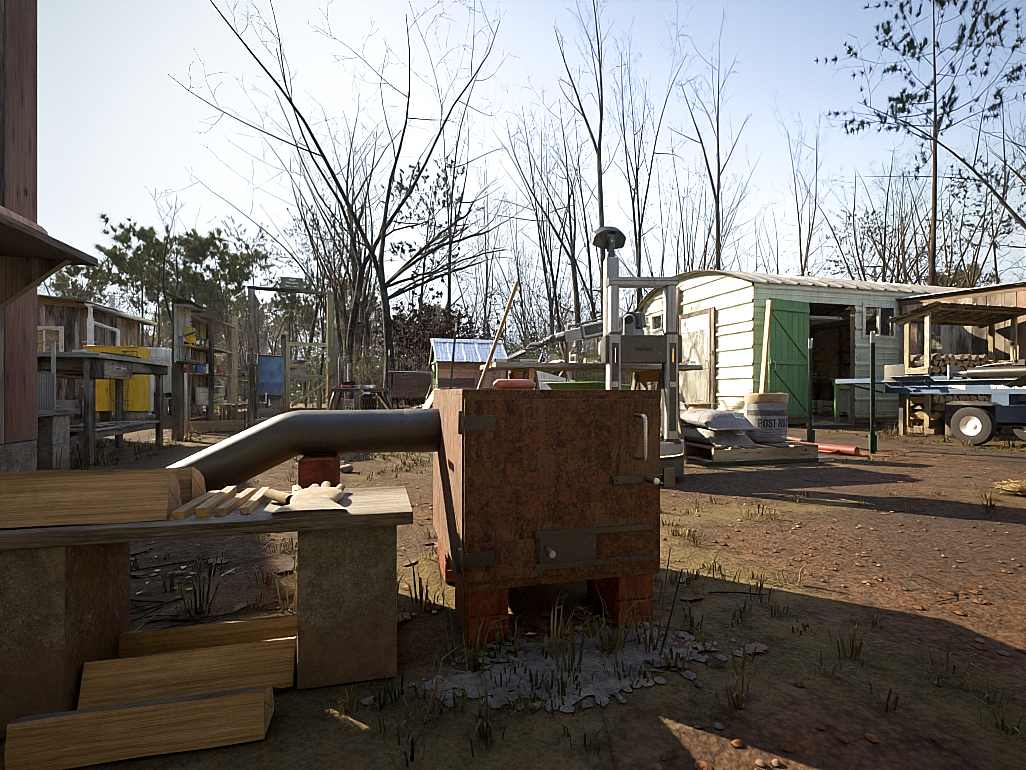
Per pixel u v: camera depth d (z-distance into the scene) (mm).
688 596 1394
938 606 1344
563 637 1128
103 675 900
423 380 11801
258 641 992
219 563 1672
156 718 786
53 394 3568
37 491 876
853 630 1208
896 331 9042
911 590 1451
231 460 1340
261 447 1357
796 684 979
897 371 6645
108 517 893
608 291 3200
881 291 8963
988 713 898
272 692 881
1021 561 1703
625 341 3144
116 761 778
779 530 2076
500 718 880
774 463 4031
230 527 908
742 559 1717
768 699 937
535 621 1256
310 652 962
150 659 924
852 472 3576
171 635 1039
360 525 965
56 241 1171
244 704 815
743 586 1482
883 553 1783
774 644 1142
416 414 1482
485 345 9355
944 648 1123
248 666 959
